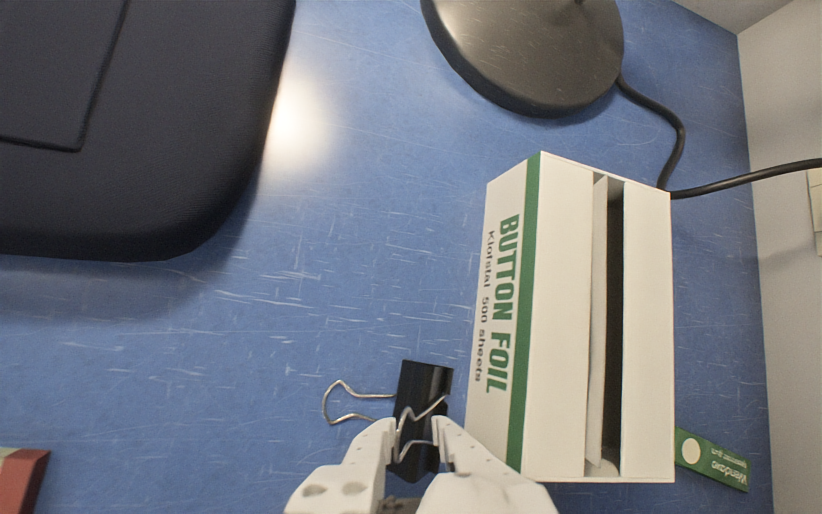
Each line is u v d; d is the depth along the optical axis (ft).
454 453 0.416
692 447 0.742
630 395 0.560
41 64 0.415
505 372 0.564
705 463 0.745
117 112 0.439
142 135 0.443
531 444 0.497
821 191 0.850
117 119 0.438
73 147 0.412
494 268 0.655
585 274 0.573
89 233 0.424
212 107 0.484
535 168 0.594
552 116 0.811
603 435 0.595
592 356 0.541
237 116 0.500
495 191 0.705
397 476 0.547
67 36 0.428
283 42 0.621
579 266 0.572
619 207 0.745
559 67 0.769
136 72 0.453
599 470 0.553
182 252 0.523
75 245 0.429
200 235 0.527
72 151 0.415
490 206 0.713
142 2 0.469
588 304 0.565
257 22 0.531
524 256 0.577
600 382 0.506
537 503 0.299
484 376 0.616
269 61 0.546
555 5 0.748
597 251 0.564
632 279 0.600
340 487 0.299
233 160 0.500
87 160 0.420
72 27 0.431
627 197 0.628
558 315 0.545
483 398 0.606
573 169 0.602
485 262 0.689
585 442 0.523
